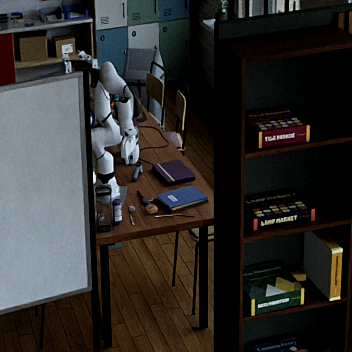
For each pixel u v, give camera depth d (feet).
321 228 14.405
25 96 14.671
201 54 35.078
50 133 15.003
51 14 34.781
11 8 34.975
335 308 15.382
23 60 34.306
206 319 20.600
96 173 21.640
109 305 19.949
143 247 24.338
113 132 19.831
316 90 14.831
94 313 16.237
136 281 22.783
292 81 14.689
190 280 22.635
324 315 15.851
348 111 14.188
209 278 22.660
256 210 14.540
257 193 15.161
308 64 14.661
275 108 14.617
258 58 13.302
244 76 13.339
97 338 16.408
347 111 14.221
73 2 35.431
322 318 15.946
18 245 15.382
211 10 33.396
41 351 20.365
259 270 15.320
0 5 34.849
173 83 35.726
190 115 32.948
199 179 20.908
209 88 34.423
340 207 14.805
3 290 15.526
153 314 21.380
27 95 14.678
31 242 15.450
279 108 14.604
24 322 21.480
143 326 20.961
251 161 14.959
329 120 14.676
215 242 15.384
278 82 14.640
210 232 20.895
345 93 14.226
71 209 15.532
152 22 34.660
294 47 13.554
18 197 15.131
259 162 14.996
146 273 23.100
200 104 33.904
